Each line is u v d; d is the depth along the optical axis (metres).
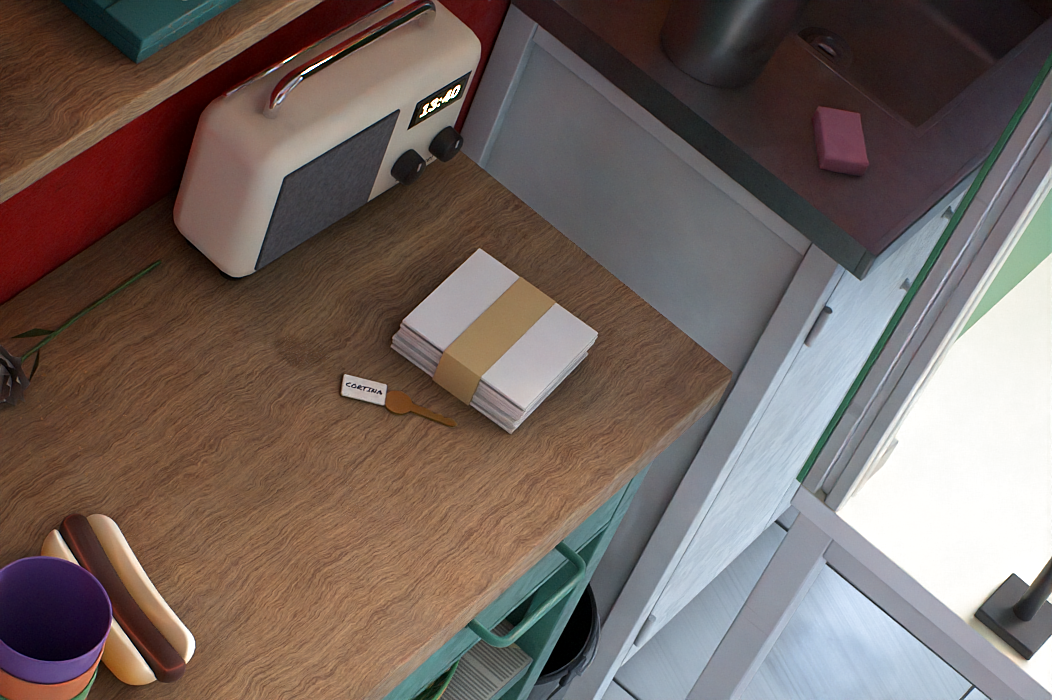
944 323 2.218
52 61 1.600
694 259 2.673
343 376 2.216
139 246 2.233
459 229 2.350
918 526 2.426
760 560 3.392
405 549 2.140
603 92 2.611
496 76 2.678
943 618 2.394
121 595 1.990
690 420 2.332
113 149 2.135
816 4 2.880
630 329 2.343
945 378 2.541
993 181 2.113
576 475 2.234
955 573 2.408
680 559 2.949
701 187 2.618
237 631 2.050
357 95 2.182
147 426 2.132
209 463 2.130
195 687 2.011
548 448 2.241
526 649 2.670
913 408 2.506
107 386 2.143
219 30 1.655
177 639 1.978
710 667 2.631
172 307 2.207
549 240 2.374
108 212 2.207
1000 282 2.547
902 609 2.433
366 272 2.290
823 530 2.426
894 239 2.536
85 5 1.617
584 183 2.707
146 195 2.245
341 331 2.246
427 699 2.549
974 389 2.544
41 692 1.752
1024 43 2.754
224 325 2.213
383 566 2.124
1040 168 2.080
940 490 2.459
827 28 2.863
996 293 2.574
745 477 2.912
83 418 2.118
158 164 2.223
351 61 2.202
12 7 1.615
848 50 2.852
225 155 2.136
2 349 2.089
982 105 2.681
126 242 2.231
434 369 2.241
